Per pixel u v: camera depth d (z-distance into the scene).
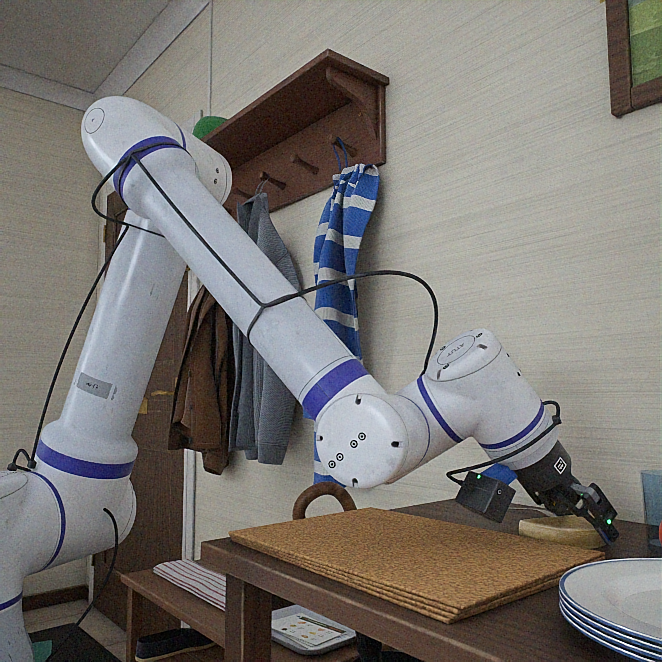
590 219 1.063
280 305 0.706
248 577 0.738
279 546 0.746
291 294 0.719
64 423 0.964
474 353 0.718
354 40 1.608
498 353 0.730
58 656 2.305
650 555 0.759
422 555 0.702
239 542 0.824
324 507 1.587
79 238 3.105
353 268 1.406
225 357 1.922
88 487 0.947
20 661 0.816
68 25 2.565
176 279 0.985
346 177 1.514
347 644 1.306
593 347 1.045
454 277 1.294
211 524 2.049
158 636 1.811
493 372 0.720
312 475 1.635
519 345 1.159
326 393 0.666
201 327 1.900
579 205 1.081
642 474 0.969
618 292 1.017
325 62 1.389
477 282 1.246
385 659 1.273
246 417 1.642
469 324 1.255
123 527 1.036
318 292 1.457
